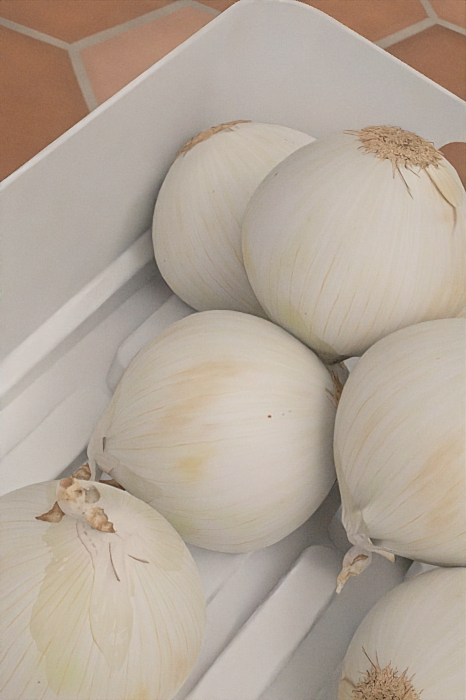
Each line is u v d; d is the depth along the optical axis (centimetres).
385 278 61.6
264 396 61.7
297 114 75.3
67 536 54.8
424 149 63.5
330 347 64.1
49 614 54.0
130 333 75.5
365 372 60.2
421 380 58.6
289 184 63.2
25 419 70.1
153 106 68.6
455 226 62.7
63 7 92.7
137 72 91.0
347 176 62.2
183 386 61.7
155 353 63.1
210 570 66.1
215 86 73.9
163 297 77.7
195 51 69.3
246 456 61.3
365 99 73.3
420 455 57.8
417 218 61.8
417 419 58.0
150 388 62.4
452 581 59.2
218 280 70.1
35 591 54.2
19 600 54.2
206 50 70.4
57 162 62.9
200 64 70.7
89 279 73.5
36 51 89.6
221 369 61.7
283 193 63.1
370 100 73.2
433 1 104.0
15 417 70.0
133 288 76.6
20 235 63.7
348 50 72.6
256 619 65.3
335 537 70.9
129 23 93.5
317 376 63.6
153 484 62.4
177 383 61.8
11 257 64.1
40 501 56.3
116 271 74.9
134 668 54.8
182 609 56.0
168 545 56.5
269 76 74.7
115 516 54.6
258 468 61.5
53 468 67.0
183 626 56.0
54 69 89.1
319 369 64.0
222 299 70.7
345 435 60.1
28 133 85.4
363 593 69.8
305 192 62.5
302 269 62.2
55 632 54.0
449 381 58.4
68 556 54.5
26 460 66.8
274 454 61.6
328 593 67.1
